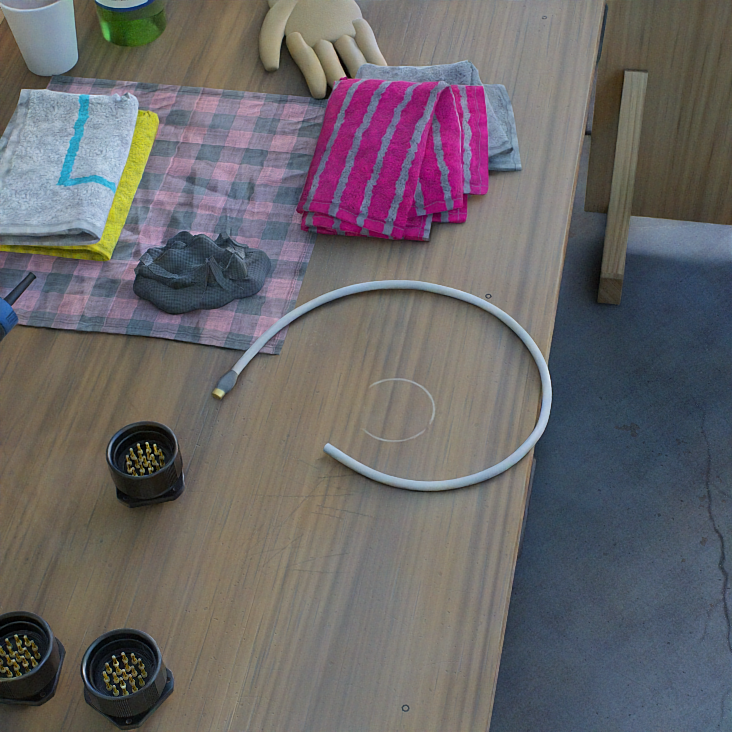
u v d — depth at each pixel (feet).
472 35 4.960
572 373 7.700
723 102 7.510
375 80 4.467
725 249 8.226
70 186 4.392
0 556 3.700
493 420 3.909
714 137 7.697
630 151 7.575
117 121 4.575
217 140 4.662
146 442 3.752
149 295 4.204
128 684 3.358
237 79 4.865
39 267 4.333
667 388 7.609
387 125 4.380
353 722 3.368
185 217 4.444
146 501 3.726
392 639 3.501
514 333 4.101
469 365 4.034
